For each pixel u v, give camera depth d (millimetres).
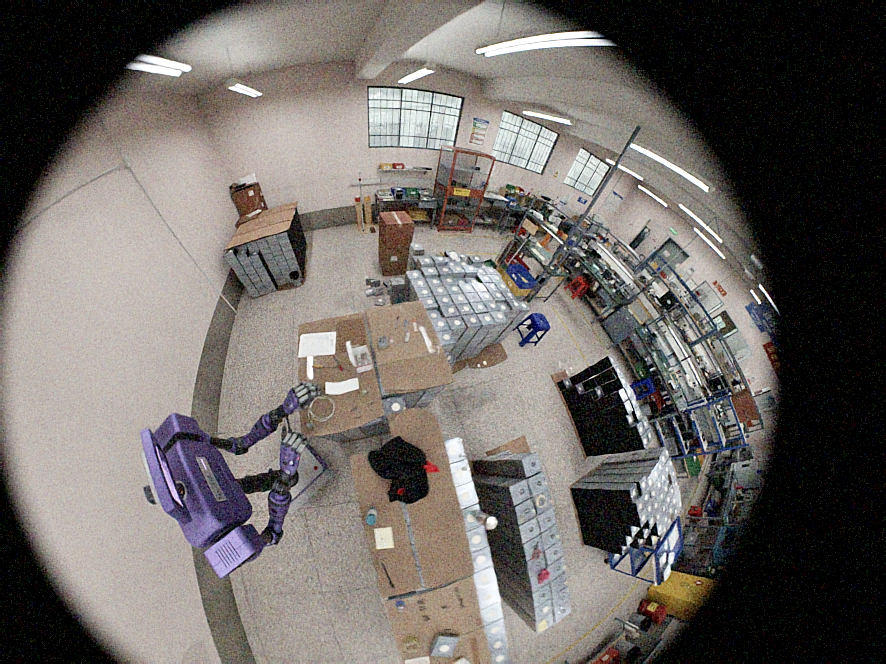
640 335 1999
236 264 2388
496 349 2620
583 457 1907
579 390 2031
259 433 1133
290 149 2347
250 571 1362
